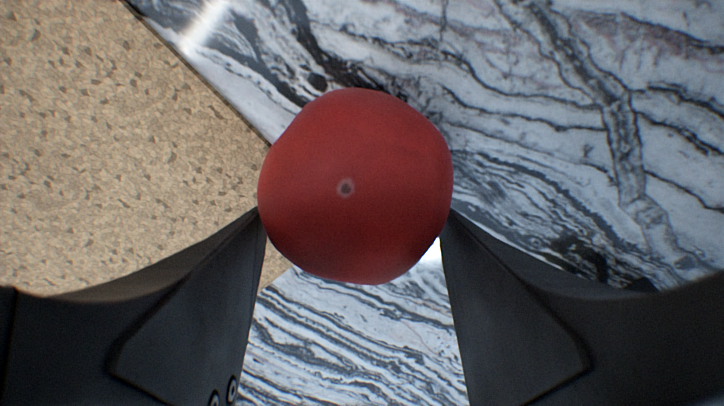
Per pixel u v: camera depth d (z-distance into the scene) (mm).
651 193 181
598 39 154
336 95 124
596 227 189
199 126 165
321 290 205
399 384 233
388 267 122
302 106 166
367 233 115
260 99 164
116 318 64
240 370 128
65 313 53
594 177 178
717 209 184
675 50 156
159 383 77
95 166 173
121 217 183
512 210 185
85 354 57
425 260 197
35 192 178
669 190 181
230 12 151
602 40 154
